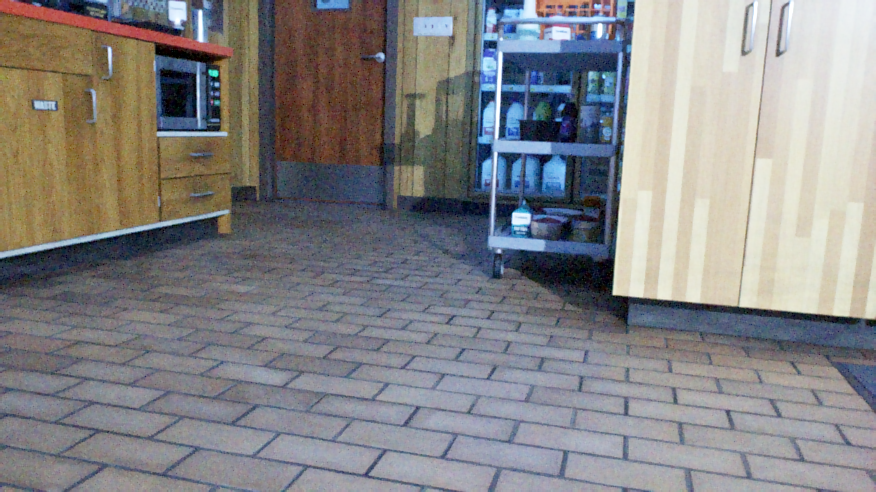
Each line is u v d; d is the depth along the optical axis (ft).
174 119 10.042
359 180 16.050
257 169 16.429
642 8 6.184
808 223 6.087
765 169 6.114
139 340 5.851
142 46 9.108
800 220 6.100
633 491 3.669
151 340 5.863
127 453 3.882
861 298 6.064
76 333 5.977
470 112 14.871
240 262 9.217
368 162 15.933
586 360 5.755
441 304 7.407
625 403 4.865
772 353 6.126
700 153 6.234
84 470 3.679
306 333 6.214
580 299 7.854
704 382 5.339
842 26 5.801
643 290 6.539
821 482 3.839
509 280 8.713
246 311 6.860
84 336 5.904
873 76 5.795
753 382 5.378
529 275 9.058
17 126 7.351
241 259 9.419
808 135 5.986
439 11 14.769
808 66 5.910
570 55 8.219
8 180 7.295
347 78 15.771
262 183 16.405
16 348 5.542
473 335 6.337
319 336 6.141
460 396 4.883
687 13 6.095
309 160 16.308
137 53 9.027
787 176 6.076
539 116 9.998
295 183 16.483
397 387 5.009
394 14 14.992
